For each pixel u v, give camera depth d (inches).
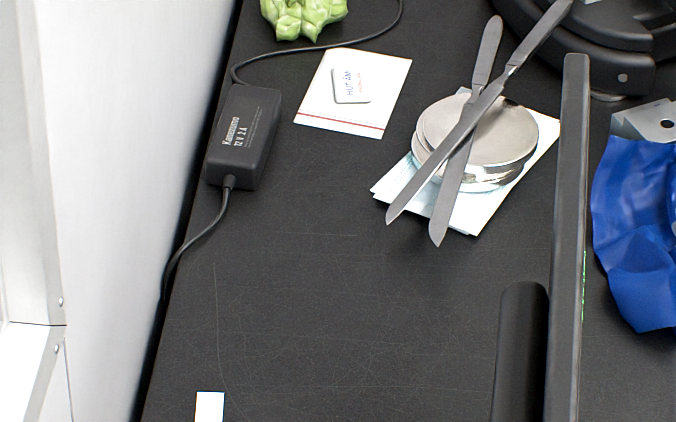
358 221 61.38
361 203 62.05
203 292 58.67
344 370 56.35
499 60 68.16
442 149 61.62
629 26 65.38
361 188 62.61
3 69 37.63
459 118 62.96
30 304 42.17
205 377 55.95
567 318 38.64
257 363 56.45
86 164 46.11
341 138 64.54
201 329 57.45
